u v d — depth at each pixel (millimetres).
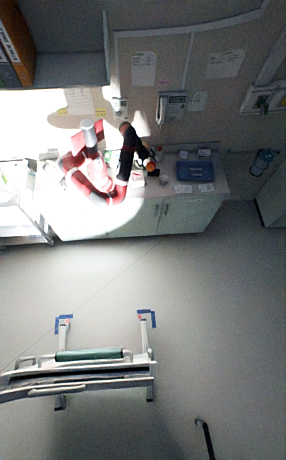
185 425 1988
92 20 1226
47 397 2071
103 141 1952
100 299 2429
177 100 1607
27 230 2348
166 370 2151
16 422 2021
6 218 2015
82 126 1379
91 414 2018
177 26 1264
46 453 1950
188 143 2020
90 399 2060
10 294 2455
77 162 1599
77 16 1214
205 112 1760
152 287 2477
